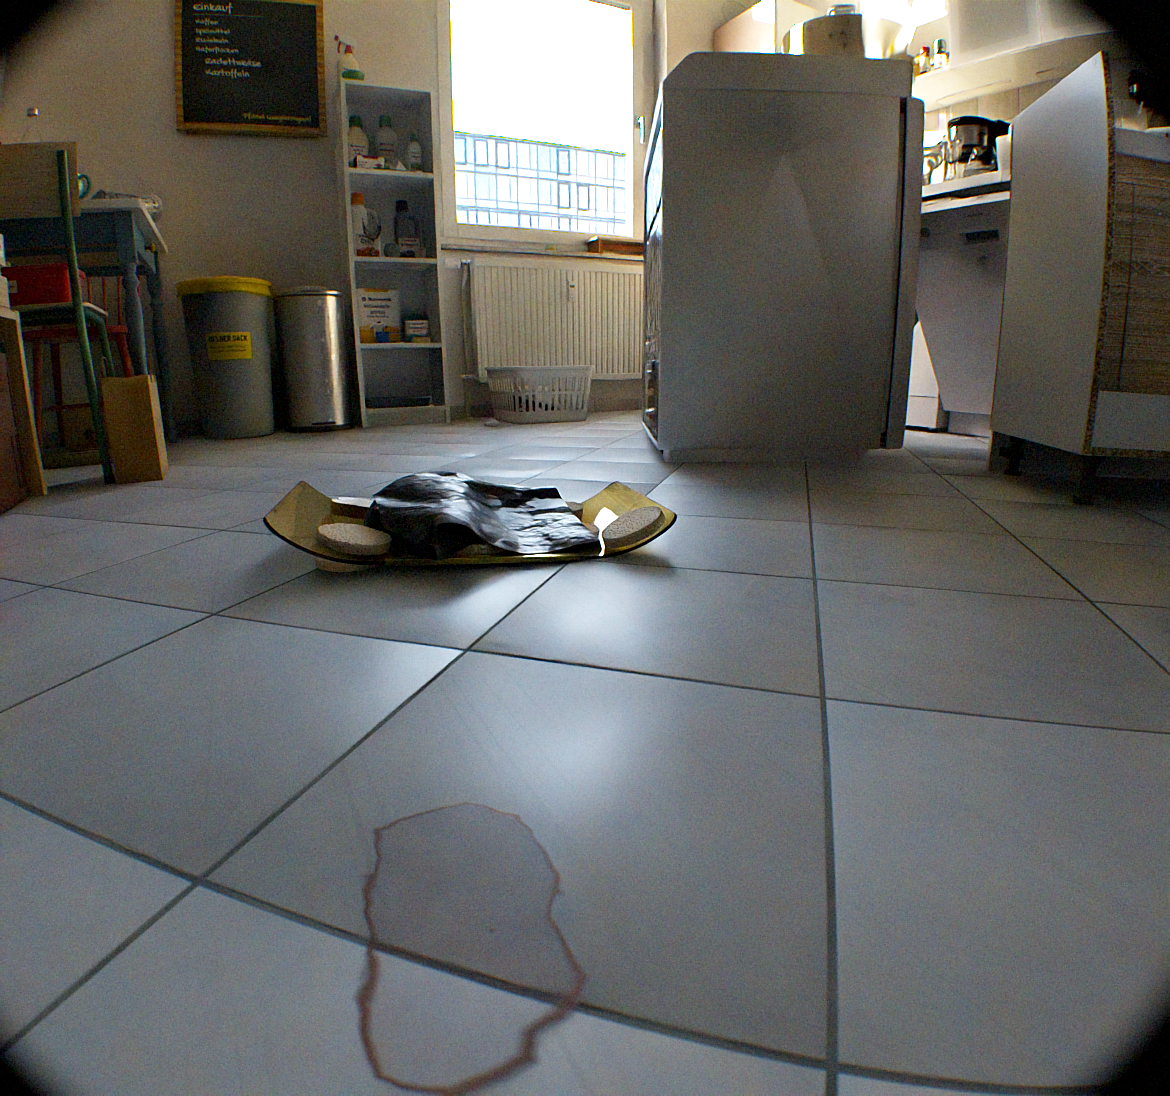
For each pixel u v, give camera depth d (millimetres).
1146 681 489
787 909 296
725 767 408
